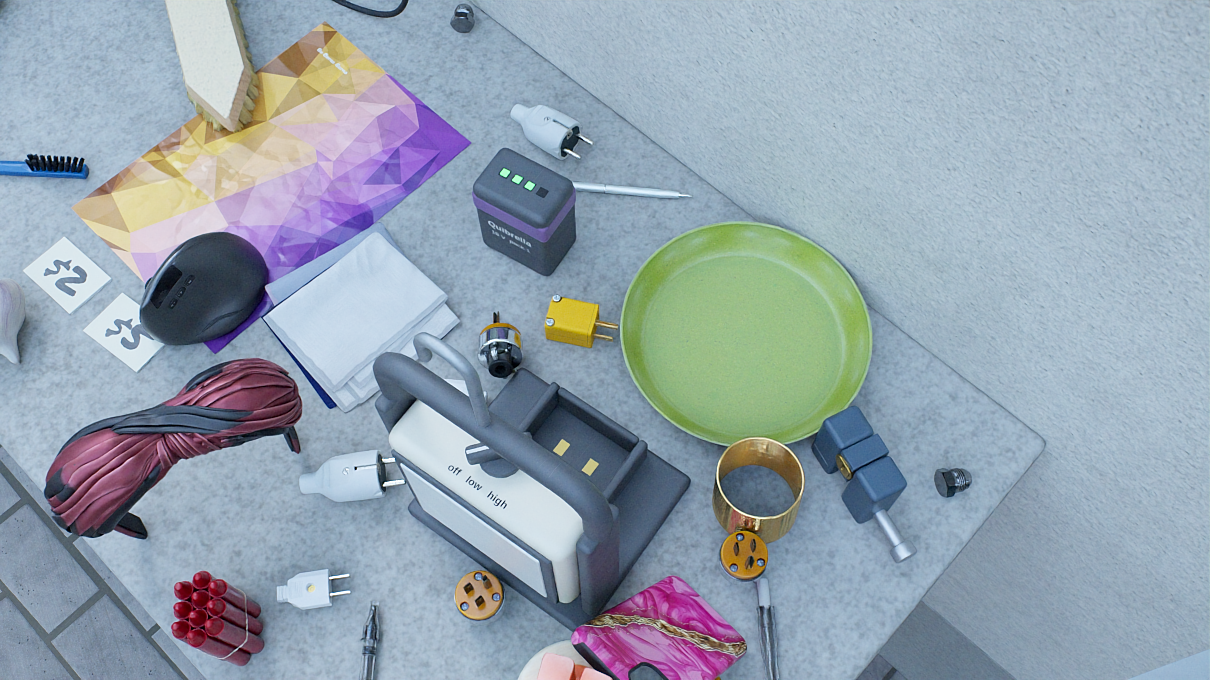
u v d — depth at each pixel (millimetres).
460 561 863
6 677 1604
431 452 706
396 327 937
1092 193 681
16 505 1716
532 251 936
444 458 705
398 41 1085
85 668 1608
